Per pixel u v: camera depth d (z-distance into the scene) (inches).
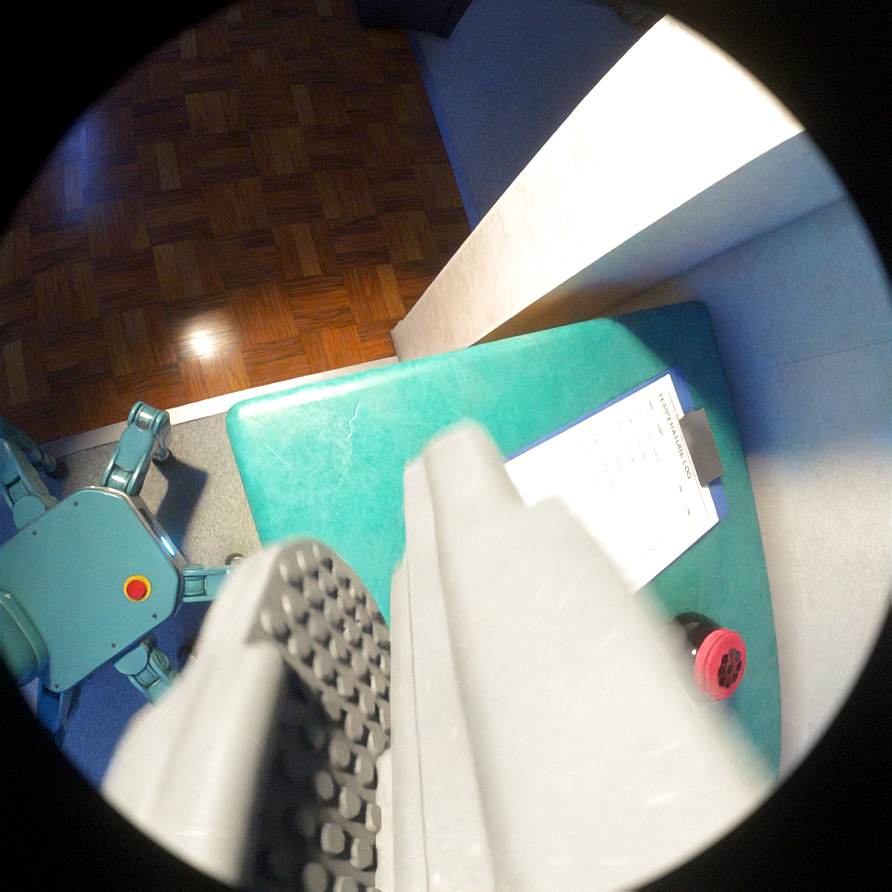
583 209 17.67
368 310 45.26
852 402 18.54
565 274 19.90
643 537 19.85
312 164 44.12
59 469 32.94
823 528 21.38
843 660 20.88
